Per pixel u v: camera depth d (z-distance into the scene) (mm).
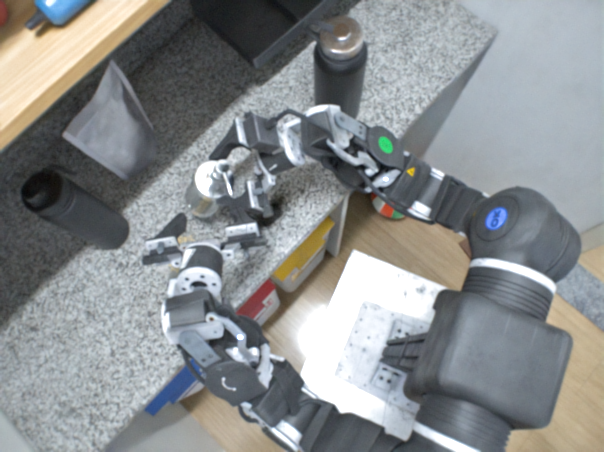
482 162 1398
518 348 459
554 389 448
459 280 1709
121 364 831
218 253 618
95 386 823
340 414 600
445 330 499
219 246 622
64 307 863
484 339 463
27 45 479
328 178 902
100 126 764
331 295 1719
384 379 1169
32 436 806
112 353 836
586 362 1611
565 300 1668
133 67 980
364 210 1797
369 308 1225
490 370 456
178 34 1006
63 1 457
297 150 702
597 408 1570
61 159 943
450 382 456
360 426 555
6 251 898
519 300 494
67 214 691
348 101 833
